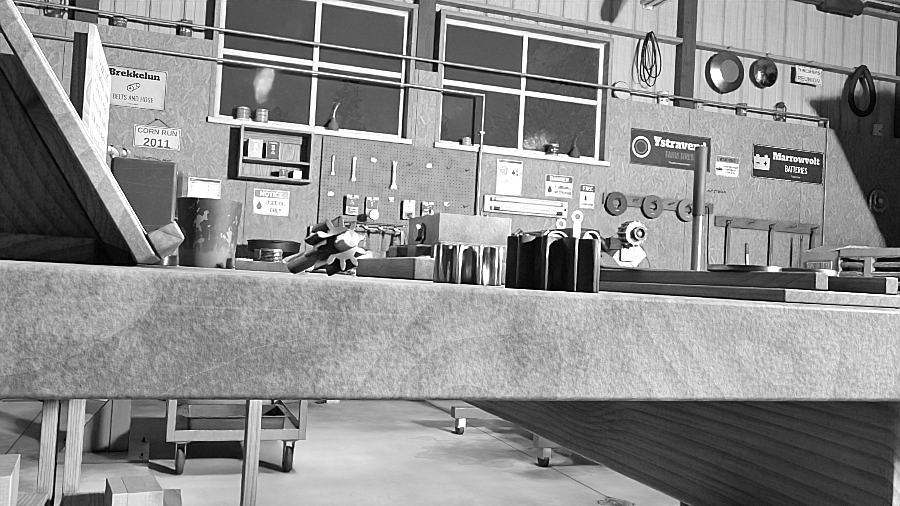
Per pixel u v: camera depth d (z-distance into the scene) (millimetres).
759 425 433
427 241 720
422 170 6194
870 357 313
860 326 312
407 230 6149
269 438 3412
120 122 5509
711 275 422
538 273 304
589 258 302
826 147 7503
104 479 3223
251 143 5659
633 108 6842
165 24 5743
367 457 3865
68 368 220
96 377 222
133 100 5536
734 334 292
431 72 6251
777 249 7321
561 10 6804
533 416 692
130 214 351
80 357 221
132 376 225
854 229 7620
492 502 3197
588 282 302
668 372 283
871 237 7687
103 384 223
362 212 6035
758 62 7305
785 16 7578
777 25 7523
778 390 298
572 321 271
